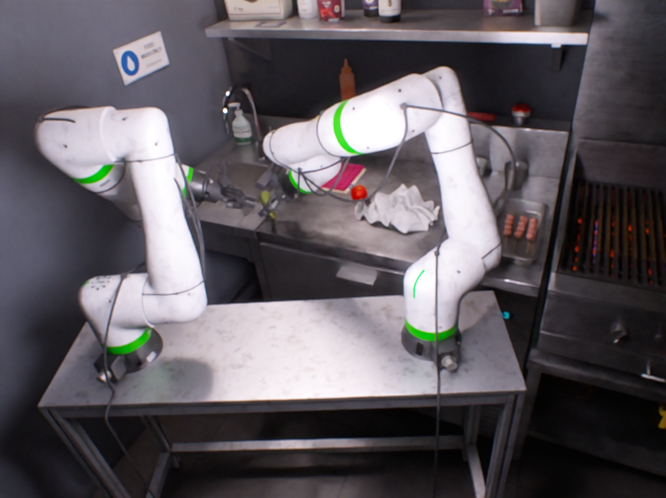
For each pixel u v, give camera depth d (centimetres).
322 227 168.7
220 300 251.6
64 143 105.0
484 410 176.7
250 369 127.2
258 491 189.1
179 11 191.0
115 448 202.0
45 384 166.4
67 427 129.5
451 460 191.5
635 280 134.4
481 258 118.9
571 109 173.1
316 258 166.1
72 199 163.3
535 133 173.3
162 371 129.5
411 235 160.1
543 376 191.9
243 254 192.2
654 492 174.0
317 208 178.8
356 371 123.4
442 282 111.7
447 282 112.2
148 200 110.1
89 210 170.2
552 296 137.8
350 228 166.6
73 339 173.6
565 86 169.6
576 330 141.0
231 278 257.1
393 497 182.3
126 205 135.2
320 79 207.9
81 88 158.9
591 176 177.3
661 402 140.5
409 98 101.1
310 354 129.3
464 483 183.8
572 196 184.6
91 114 105.3
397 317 136.9
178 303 117.7
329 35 165.1
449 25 153.6
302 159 131.2
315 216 174.7
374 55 192.0
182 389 124.1
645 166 167.5
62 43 150.1
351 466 193.6
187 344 136.4
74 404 123.5
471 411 169.7
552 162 176.7
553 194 171.2
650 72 156.2
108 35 164.3
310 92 213.6
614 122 169.2
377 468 191.9
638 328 132.0
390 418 209.1
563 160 174.7
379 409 213.1
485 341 127.0
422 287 111.9
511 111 182.3
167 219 112.5
